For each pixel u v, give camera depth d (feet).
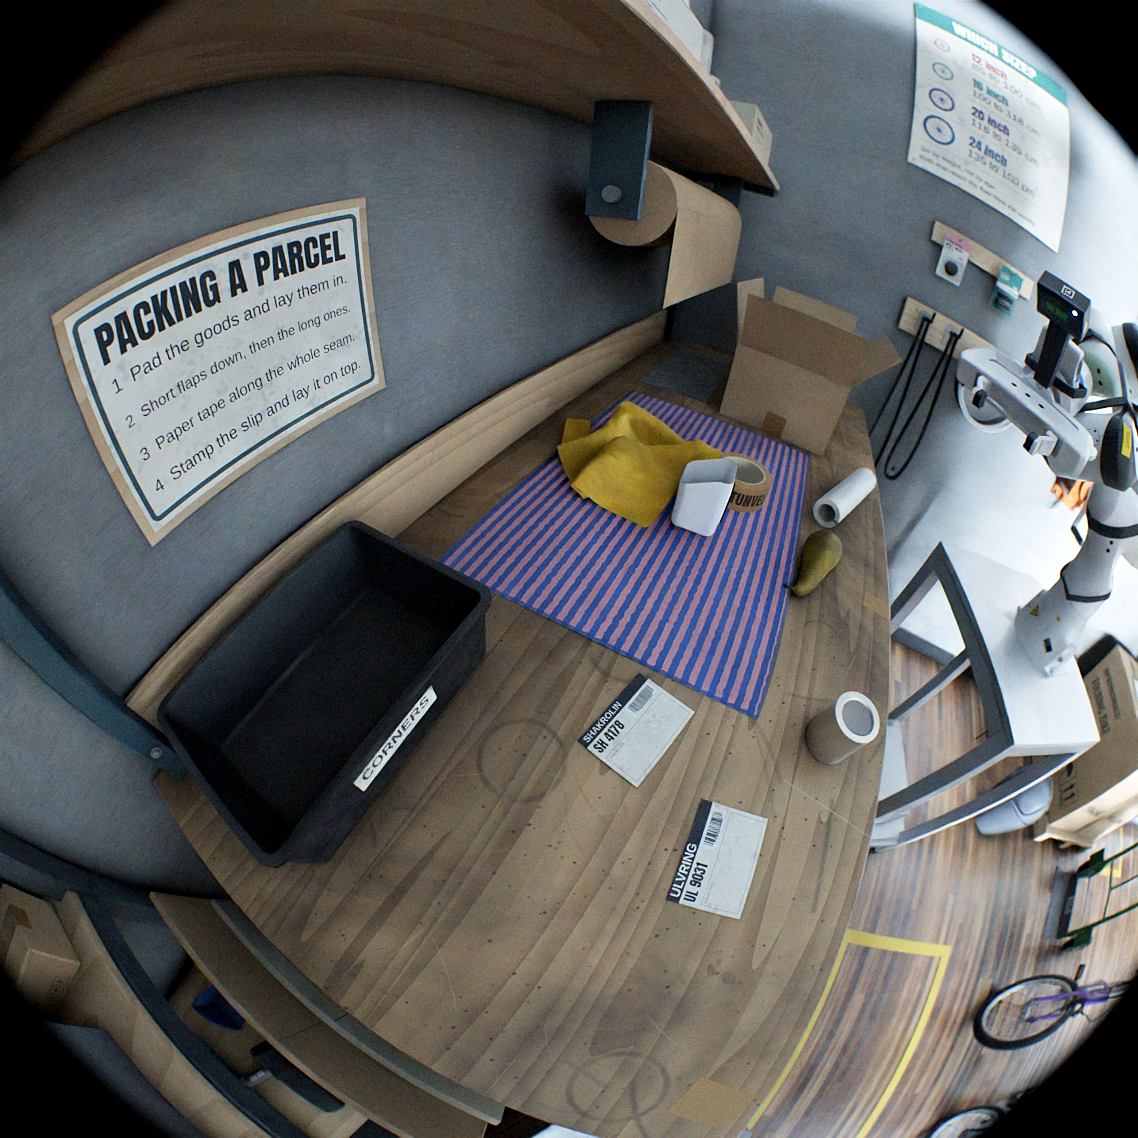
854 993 2.137
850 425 3.278
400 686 1.381
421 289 1.414
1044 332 0.729
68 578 0.596
